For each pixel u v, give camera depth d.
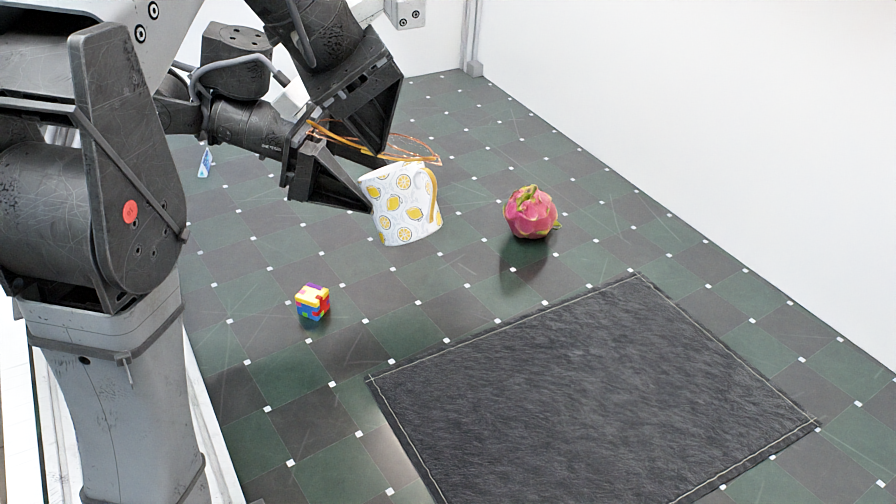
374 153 0.604
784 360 0.818
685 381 0.778
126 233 0.287
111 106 0.264
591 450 0.697
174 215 0.324
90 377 0.337
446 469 0.671
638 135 1.080
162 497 0.380
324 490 0.652
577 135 1.219
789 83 0.823
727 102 0.911
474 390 0.753
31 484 0.646
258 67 0.688
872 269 0.797
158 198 0.308
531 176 1.129
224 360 0.777
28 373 0.753
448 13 1.379
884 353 0.815
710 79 0.925
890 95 0.724
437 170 1.131
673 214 1.058
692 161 0.995
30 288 0.321
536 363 0.790
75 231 0.276
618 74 1.081
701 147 0.973
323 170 0.717
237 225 0.983
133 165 0.284
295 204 1.033
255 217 1.001
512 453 0.690
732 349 0.823
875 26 0.717
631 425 0.725
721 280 0.934
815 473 0.693
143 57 0.291
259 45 0.684
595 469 0.679
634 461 0.689
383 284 0.895
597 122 1.160
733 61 0.884
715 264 0.962
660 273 0.940
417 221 0.734
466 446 0.694
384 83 0.533
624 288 0.904
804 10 0.780
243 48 0.668
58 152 0.293
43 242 0.280
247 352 0.788
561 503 0.648
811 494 0.673
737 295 0.910
